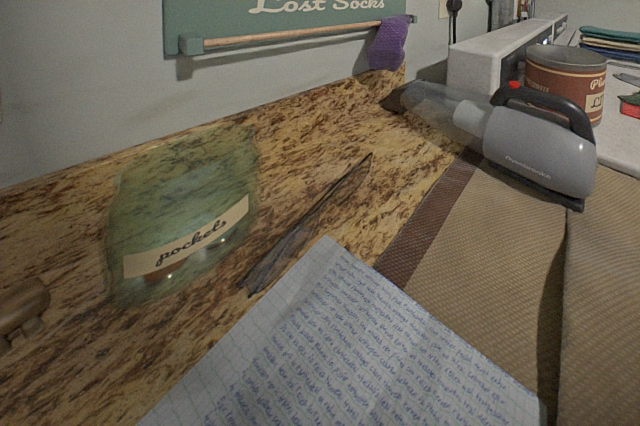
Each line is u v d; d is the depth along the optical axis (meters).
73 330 0.148
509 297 0.170
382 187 0.262
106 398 0.124
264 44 0.305
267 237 0.206
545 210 0.240
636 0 1.444
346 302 0.163
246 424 0.117
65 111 0.191
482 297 0.169
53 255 0.182
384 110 0.432
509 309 0.163
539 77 0.415
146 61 0.224
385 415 0.121
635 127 0.401
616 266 0.181
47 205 0.178
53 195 0.180
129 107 0.218
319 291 0.170
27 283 0.152
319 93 0.355
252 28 0.283
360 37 0.432
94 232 0.197
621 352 0.134
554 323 0.157
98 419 0.118
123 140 0.217
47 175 0.184
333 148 0.324
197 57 0.254
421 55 0.594
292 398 0.124
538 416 0.122
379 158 0.308
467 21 0.801
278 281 0.175
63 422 0.117
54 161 0.189
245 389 0.128
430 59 0.630
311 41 0.356
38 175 0.184
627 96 0.500
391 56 0.376
